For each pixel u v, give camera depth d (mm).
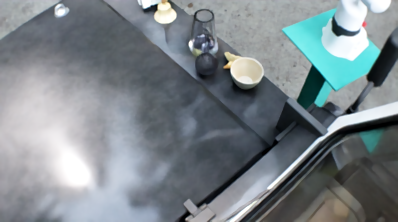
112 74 1016
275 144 879
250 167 863
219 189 834
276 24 2676
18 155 851
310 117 842
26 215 752
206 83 1085
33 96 967
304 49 1249
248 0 2831
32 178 811
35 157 846
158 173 824
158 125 905
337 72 1192
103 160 837
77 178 808
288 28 1308
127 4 1292
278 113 1024
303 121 856
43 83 996
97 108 939
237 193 780
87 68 1035
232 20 2699
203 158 845
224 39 2585
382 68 780
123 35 1116
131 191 787
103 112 932
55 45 1107
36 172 821
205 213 748
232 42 2572
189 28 1213
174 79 995
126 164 829
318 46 1258
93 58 1060
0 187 796
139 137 886
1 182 805
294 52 2519
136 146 870
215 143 868
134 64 1036
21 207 764
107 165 828
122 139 878
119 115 928
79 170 821
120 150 852
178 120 912
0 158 847
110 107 945
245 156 844
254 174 806
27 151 858
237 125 897
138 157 847
